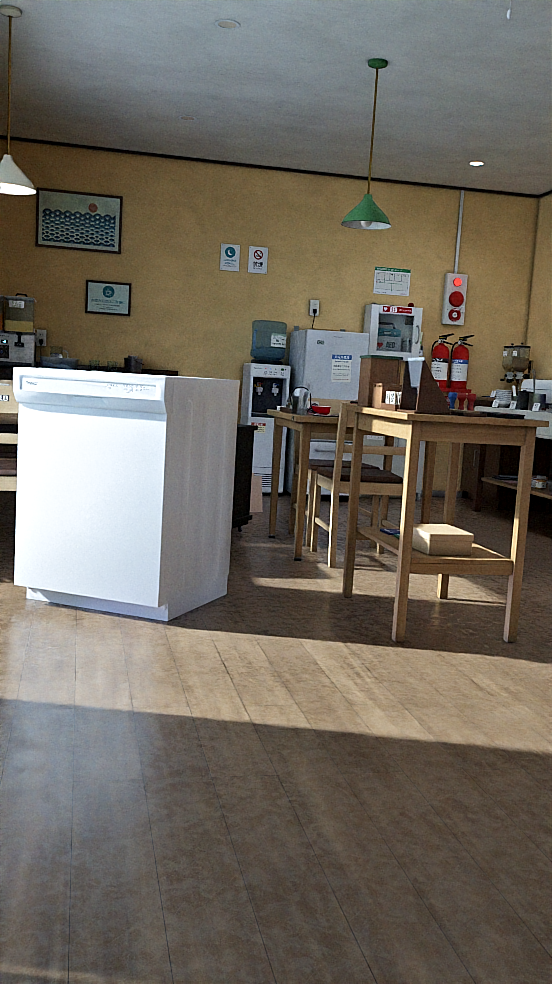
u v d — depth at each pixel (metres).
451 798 2.061
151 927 1.518
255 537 5.285
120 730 2.331
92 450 3.337
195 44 4.680
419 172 7.118
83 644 3.036
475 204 7.601
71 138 6.744
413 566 3.272
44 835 1.792
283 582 4.150
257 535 5.356
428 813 1.981
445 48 4.530
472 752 2.330
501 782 2.163
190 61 4.935
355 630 3.413
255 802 1.981
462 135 6.030
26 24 4.567
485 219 7.634
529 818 1.990
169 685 2.687
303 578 4.260
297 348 7.153
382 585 4.215
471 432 3.250
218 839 1.815
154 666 2.853
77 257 7.029
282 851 1.784
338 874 1.714
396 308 7.388
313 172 7.281
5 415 4.288
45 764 2.108
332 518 4.536
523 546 3.339
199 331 7.284
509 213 7.669
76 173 6.951
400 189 7.460
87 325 7.107
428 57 4.664
